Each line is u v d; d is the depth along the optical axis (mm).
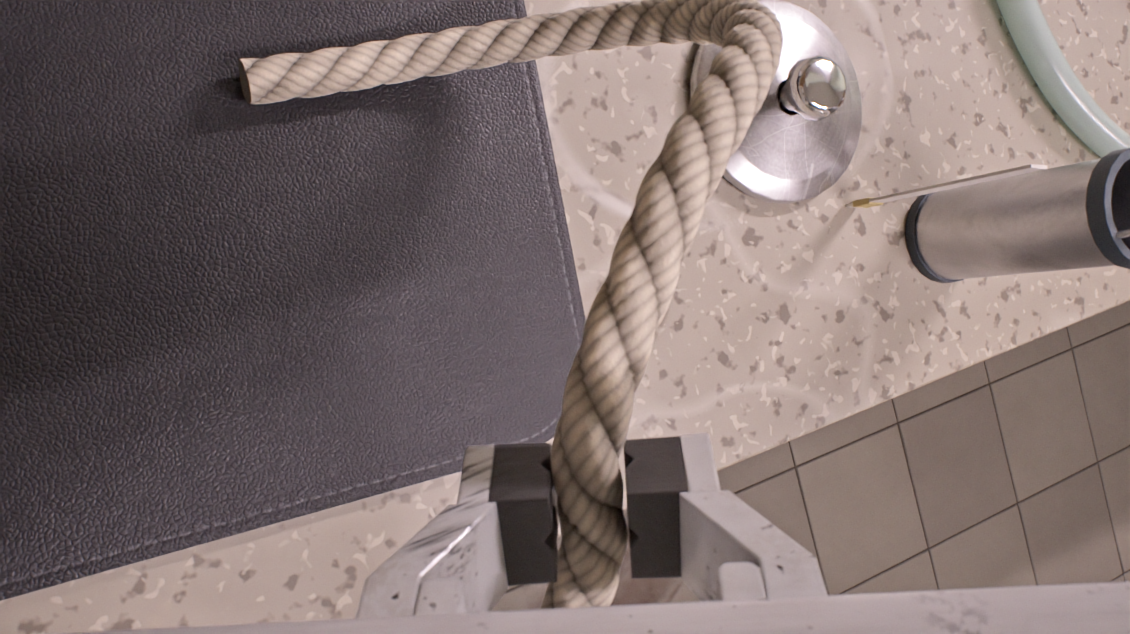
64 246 232
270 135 253
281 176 254
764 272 323
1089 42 397
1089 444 1671
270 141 253
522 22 259
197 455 243
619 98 303
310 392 255
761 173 315
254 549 252
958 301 360
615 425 154
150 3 243
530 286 283
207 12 248
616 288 154
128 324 237
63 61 234
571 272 288
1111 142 383
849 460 1450
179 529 240
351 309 260
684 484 152
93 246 235
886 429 1484
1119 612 113
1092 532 1665
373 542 265
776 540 138
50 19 233
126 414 236
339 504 257
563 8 296
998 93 374
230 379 247
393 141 267
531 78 286
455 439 271
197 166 246
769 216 325
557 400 285
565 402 156
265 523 249
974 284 364
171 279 242
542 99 287
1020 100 378
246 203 250
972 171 366
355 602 262
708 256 314
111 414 235
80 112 235
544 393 283
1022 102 379
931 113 358
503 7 283
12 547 225
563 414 156
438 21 274
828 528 1427
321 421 256
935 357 354
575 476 156
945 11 364
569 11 256
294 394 253
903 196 316
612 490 158
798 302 329
